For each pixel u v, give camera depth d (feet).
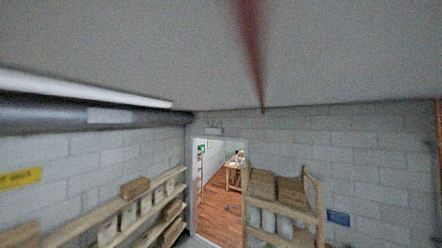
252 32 0.406
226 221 8.009
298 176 4.585
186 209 7.240
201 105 4.450
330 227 4.076
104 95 1.940
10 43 0.842
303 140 4.555
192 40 0.832
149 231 4.940
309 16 0.641
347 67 1.270
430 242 3.092
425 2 0.558
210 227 7.561
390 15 0.632
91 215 3.257
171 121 5.453
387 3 0.566
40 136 2.671
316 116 4.392
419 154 3.247
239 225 7.692
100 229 3.328
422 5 0.574
